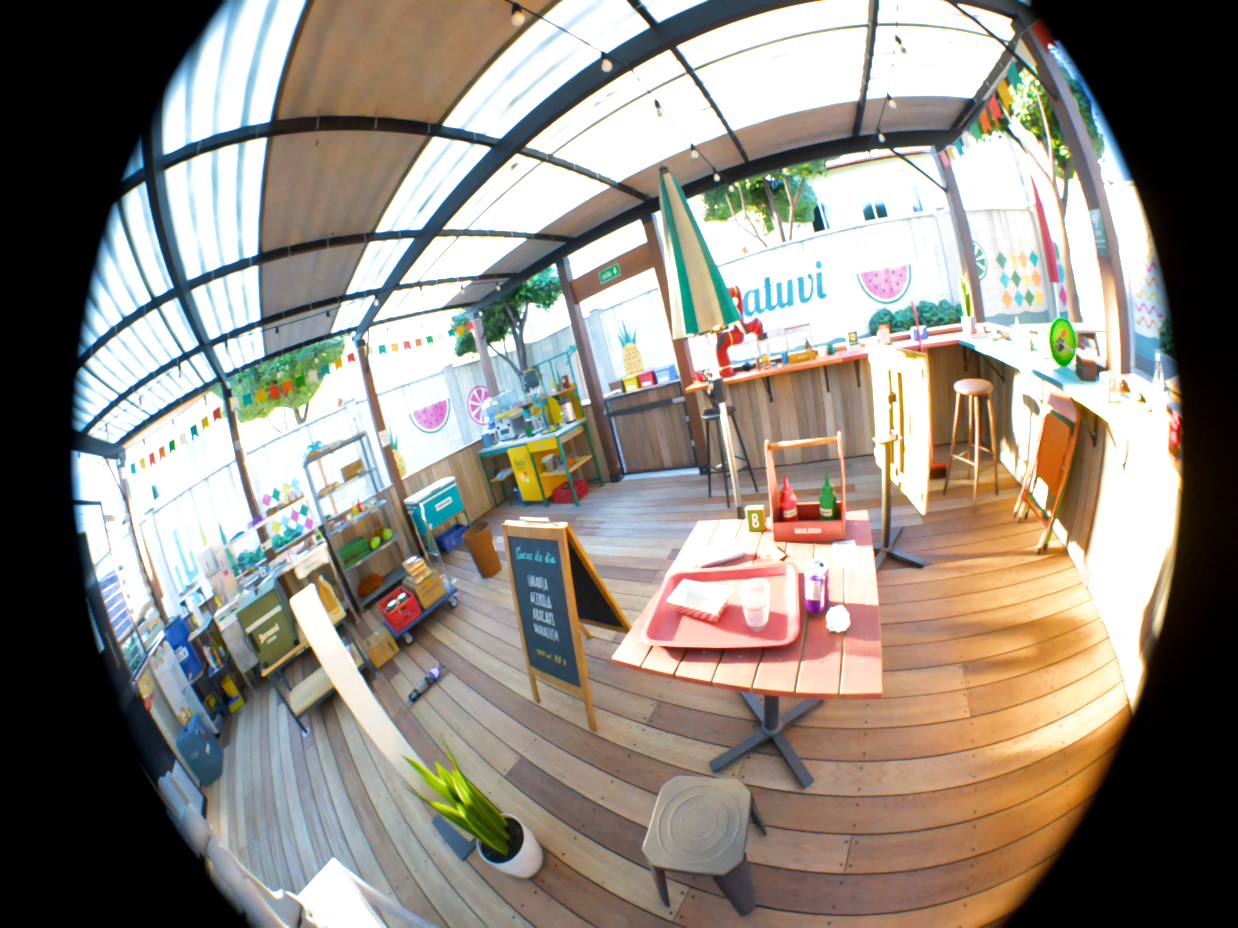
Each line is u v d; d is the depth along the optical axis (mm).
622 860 794
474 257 3600
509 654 2082
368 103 858
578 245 3945
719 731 1224
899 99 1393
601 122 1885
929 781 566
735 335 3149
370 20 454
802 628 730
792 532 1052
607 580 2630
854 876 447
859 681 527
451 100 1168
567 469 4226
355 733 1428
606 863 790
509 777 1209
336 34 400
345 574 2936
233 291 1221
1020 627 726
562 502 4585
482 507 5217
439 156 1567
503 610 2605
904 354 1313
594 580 1568
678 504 3484
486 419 5154
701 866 480
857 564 829
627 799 1039
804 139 2341
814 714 1104
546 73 1236
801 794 823
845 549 909
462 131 1425
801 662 645
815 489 2778
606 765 1214
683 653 808
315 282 2083
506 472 5227
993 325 1662
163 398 1064
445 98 1147
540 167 2259
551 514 4344
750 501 3029
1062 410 755
